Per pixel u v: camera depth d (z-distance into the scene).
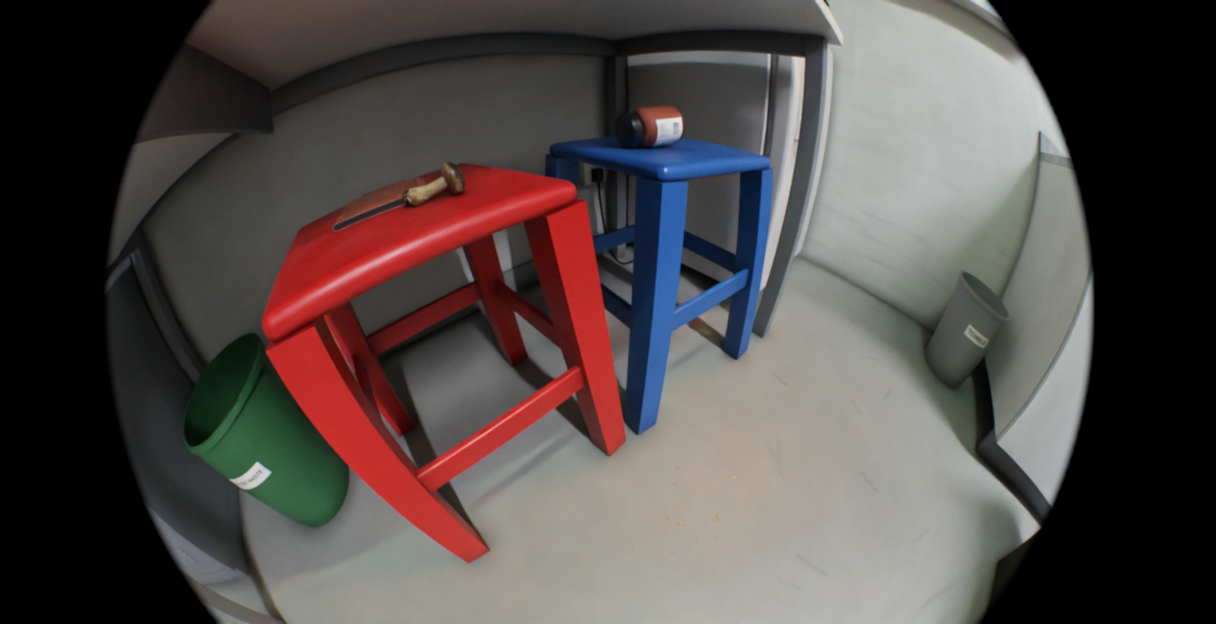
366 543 0.326
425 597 0.277
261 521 0.254
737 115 0.601
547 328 0.449
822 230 0.965
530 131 0.717
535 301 0.890
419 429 0.543
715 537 0.375
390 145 0.508
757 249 0.510
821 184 0.890
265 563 0.177
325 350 0.150
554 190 0.245
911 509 0.291
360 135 0.448
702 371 0.661
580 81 0.721
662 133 0.379
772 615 0.243
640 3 0.343
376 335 0.423
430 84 0.492
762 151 0.604
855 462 0.423
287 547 0.244
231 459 0.162
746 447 0.501
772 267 0.633
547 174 0.517
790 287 0.917
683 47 0.529
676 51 0.562
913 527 0.258
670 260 0.375
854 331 0.726
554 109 0.724
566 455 0.514
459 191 0.240
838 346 0.685
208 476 0.178
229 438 0.165
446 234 0.194
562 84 0.695
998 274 0.369
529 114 0.688
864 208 0.788
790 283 0.936
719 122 0.648
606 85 0.777
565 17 0.419
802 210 0.519
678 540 0.379
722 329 0.769
